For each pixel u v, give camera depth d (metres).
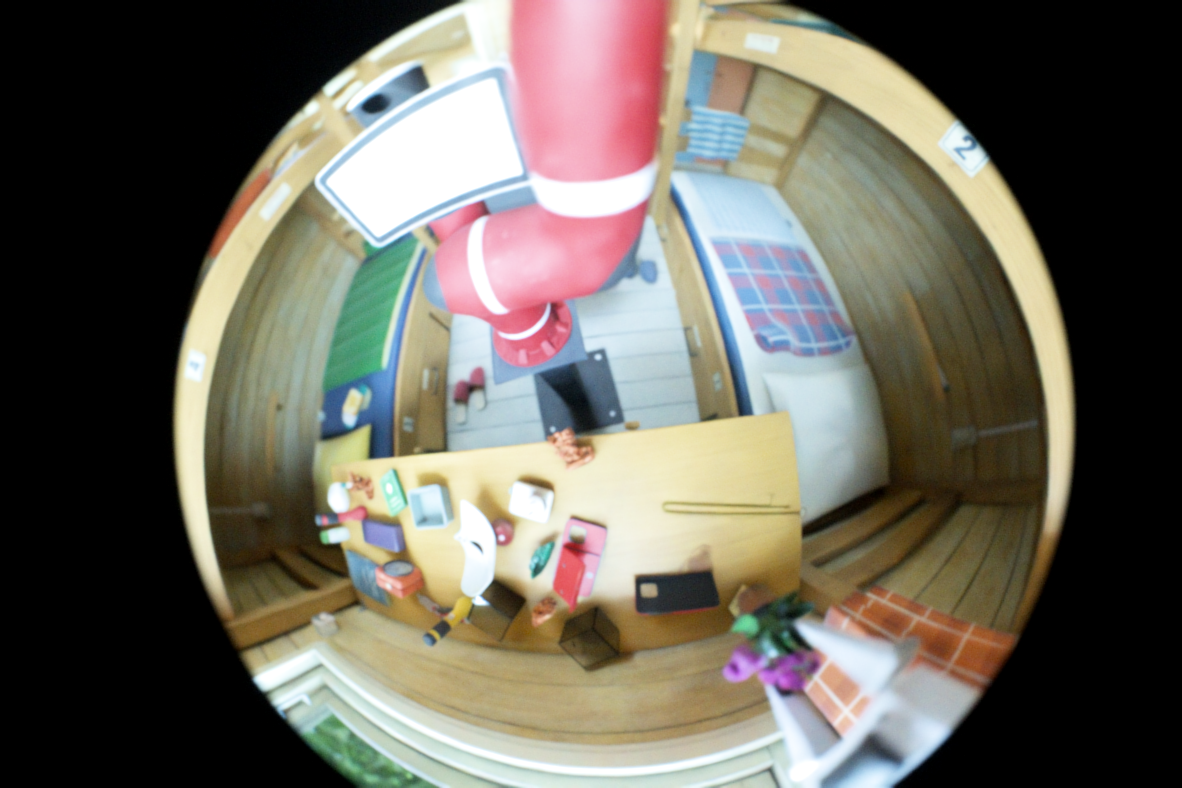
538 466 0.449
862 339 0.911
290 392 0.574
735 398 0.842
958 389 0.388
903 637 0.080
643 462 0.452
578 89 0.050
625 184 0.135
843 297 0.931
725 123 0.655
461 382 1.203
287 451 0.540
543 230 0.198
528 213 0.199
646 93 0.059
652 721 0.206
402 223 0.178
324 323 0.793
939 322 0.423
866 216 0.580
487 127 0.107
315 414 0.783
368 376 0.828
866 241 0.659
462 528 0.394
